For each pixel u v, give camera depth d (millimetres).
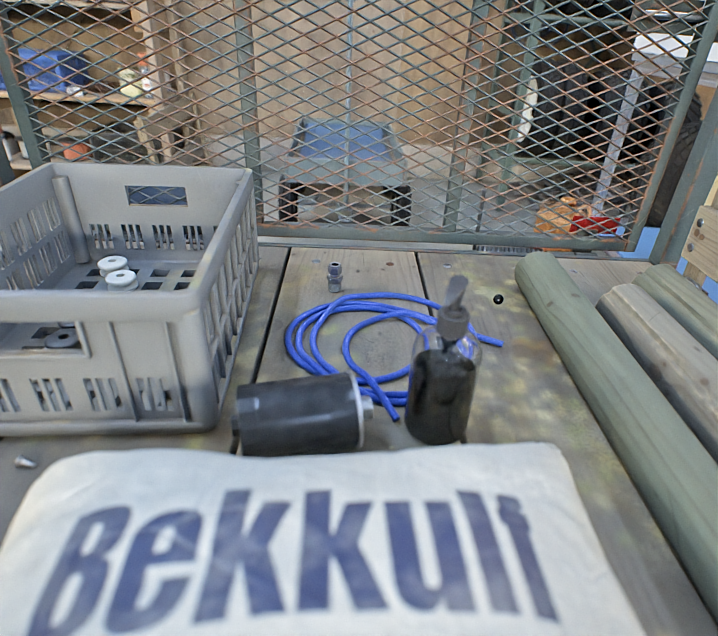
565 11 2243
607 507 451
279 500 278
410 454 335
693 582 393
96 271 761
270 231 922
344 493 289
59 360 431
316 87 2767
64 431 468
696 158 835
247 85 784
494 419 544
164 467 314
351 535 261
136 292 401
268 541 254
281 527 261
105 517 278
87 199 725
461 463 325
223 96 2771
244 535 257
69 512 297
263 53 757
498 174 3073
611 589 287
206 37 2605
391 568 240
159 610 221
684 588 388
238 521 264
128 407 468
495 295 758
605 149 2508
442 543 259
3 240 599
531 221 2519
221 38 744
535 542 281
